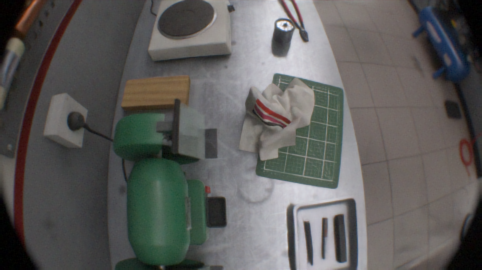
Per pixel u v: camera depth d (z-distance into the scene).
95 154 0.485
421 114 1.587
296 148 0.557
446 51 1.443
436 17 1.490
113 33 0.566
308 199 0.514
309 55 0.663
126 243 0.466
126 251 0.458
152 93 0.580
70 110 0.339
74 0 0.343
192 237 0.428
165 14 0.626
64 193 0.338
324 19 1.936
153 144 0.334
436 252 1.125
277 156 0.542
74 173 0.386
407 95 1.652
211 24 0.612
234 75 0.633
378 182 1.390
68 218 0.333
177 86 0.587
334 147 0.557
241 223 0.495
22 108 0.222
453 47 1.355
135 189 0.336
